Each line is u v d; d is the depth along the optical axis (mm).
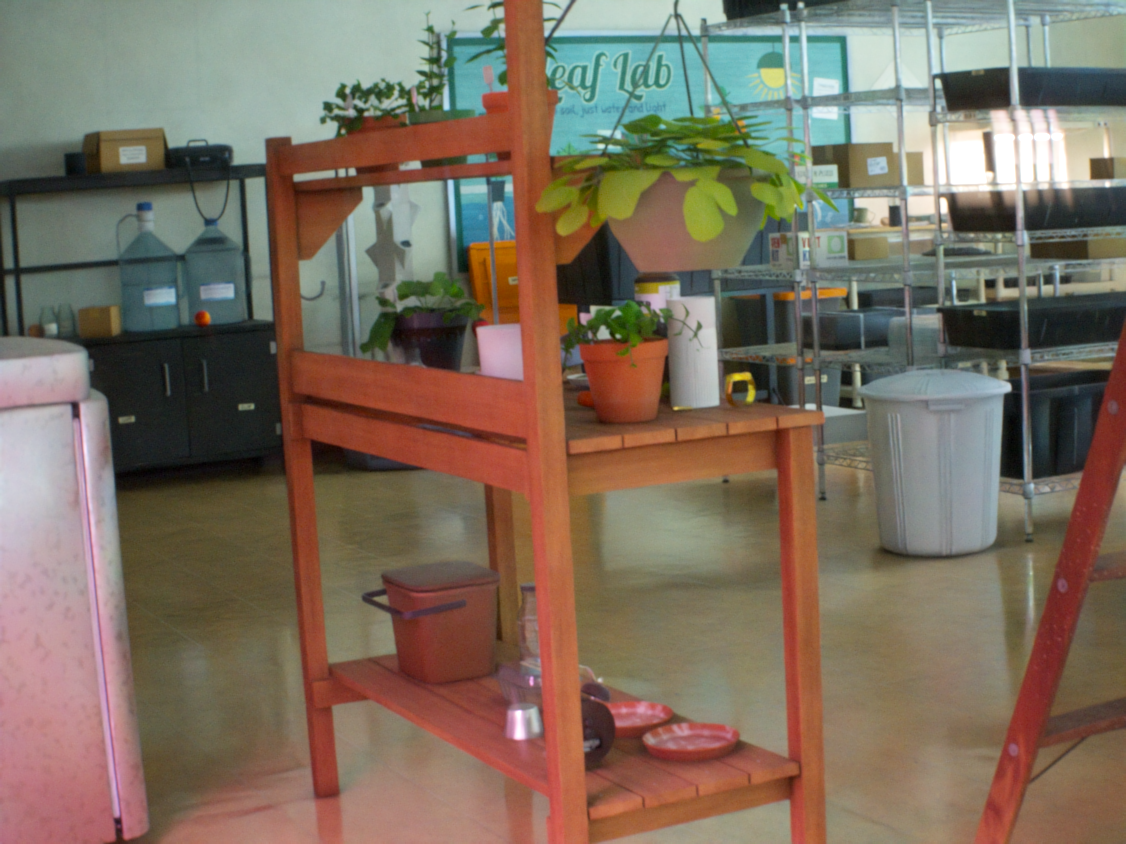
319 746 3965
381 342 3800
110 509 3562
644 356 3048
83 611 3537
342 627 5597
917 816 3682
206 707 4740
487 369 3189
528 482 2928
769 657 5010
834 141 10666
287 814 3868
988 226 6380
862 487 7683
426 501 7872
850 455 7313
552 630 2918
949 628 5219
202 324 8659
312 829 3769
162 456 8546
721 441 3085
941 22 7601
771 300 9566
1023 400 6306
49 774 3527
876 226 10686
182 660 5254
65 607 3519
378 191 8849
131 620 5803
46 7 8512
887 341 7715
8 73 8458
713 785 3088
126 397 8440
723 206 2560
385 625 5601
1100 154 11651
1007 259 7568
